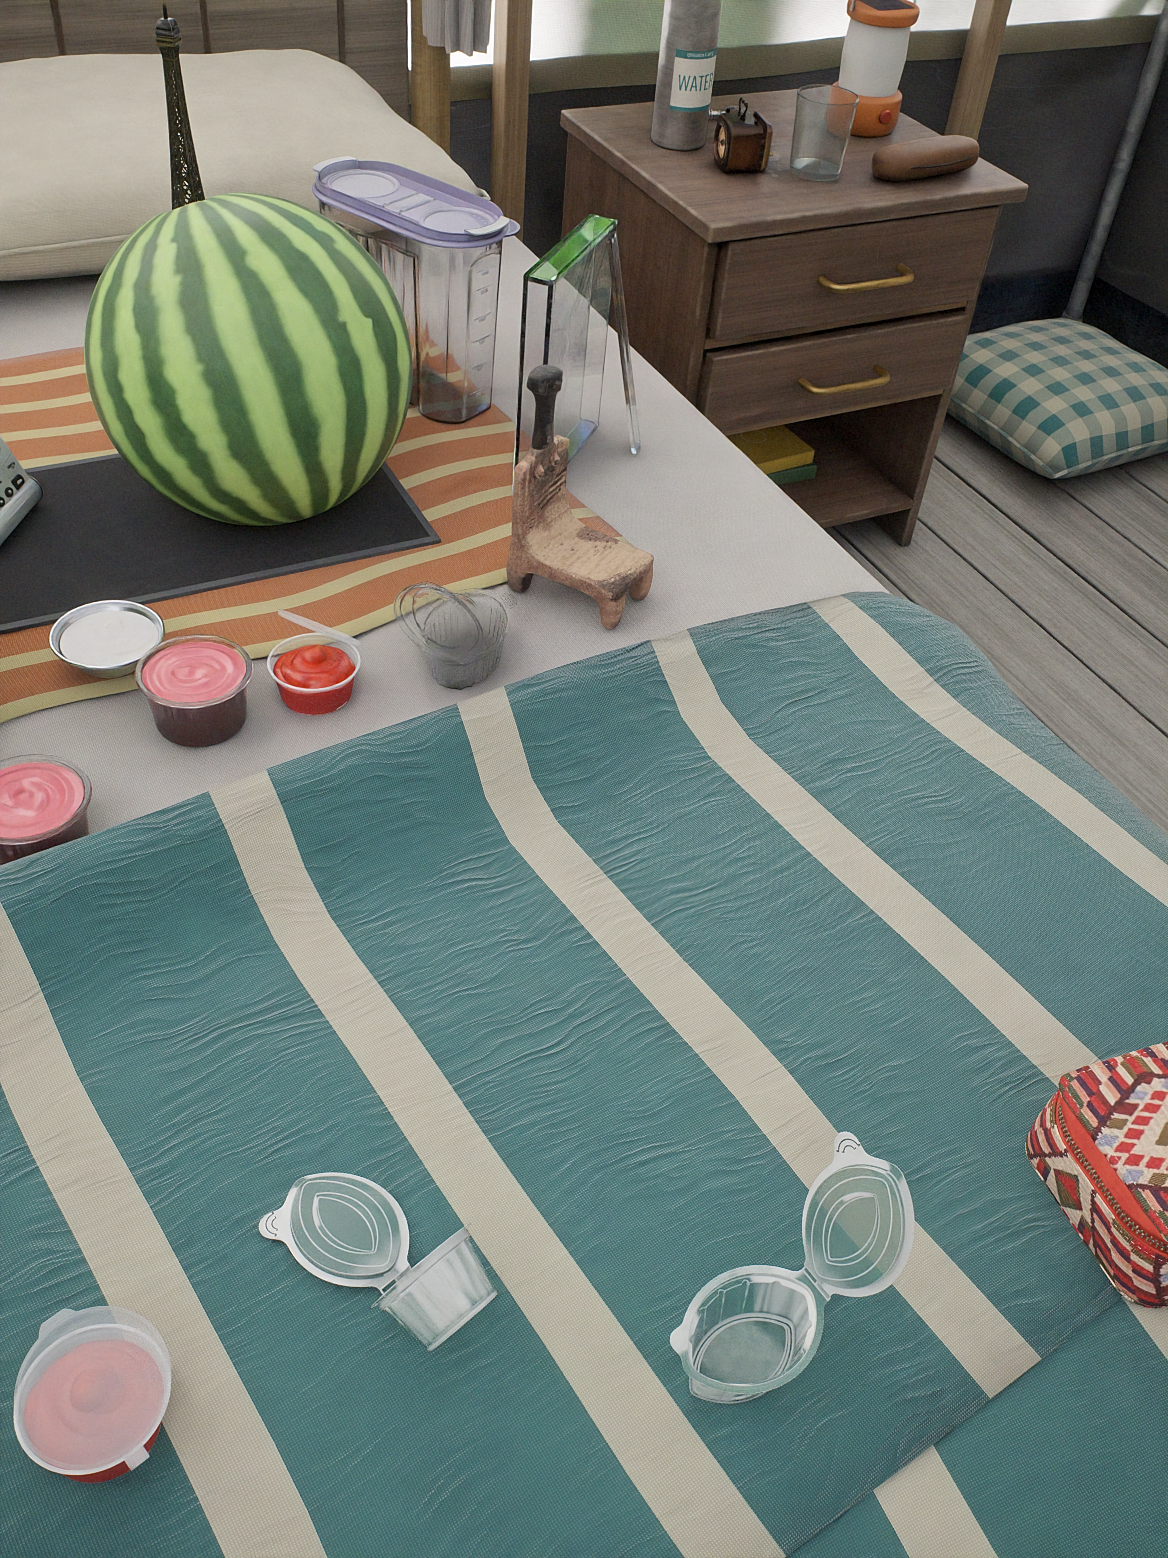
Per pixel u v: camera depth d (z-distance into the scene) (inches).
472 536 43.93
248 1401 24.04
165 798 34.72
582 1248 26.55
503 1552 22.58
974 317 106.35
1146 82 96.17
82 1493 22.78
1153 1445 24.69
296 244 38.06
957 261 72.06
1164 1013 31.73
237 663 36.22
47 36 62.94
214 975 30.54
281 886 32.02
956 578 83.77
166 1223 26.31
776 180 68.52
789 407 73.34
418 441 47.91
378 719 37.47
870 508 82.49
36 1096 28.05
